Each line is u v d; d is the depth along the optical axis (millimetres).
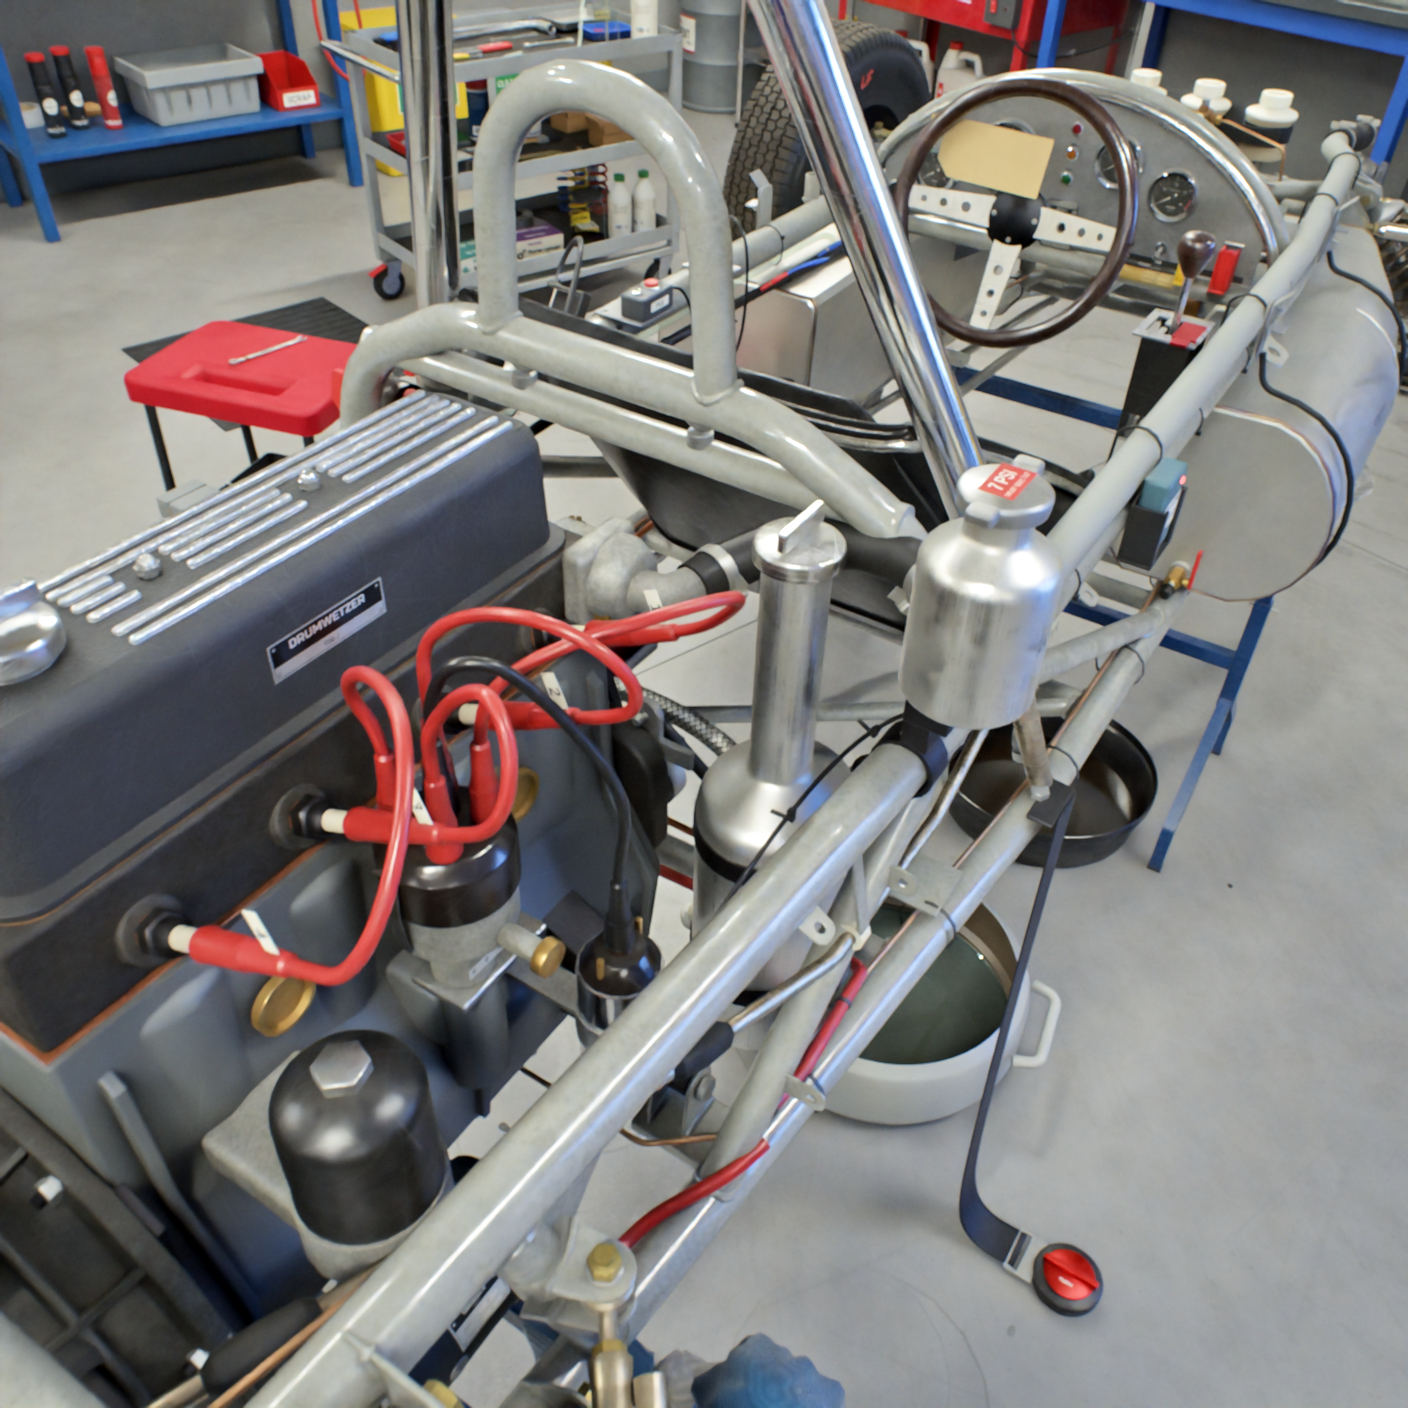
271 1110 586
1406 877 2101
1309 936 1995
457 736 736
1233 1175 1672
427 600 682
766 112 2125
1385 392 1480
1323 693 2478
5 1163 601
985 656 679
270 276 3954
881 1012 985
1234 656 2001
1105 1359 1485
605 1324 581
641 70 5658
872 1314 1515
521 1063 870
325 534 620
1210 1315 1529
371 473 669
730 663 2495
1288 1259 1587
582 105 723
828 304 1534
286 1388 471
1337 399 1362
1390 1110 1757
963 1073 1651
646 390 810
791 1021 849
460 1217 526
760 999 780
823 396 863
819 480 776
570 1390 725
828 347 1582
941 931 1047
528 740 791
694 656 2509
